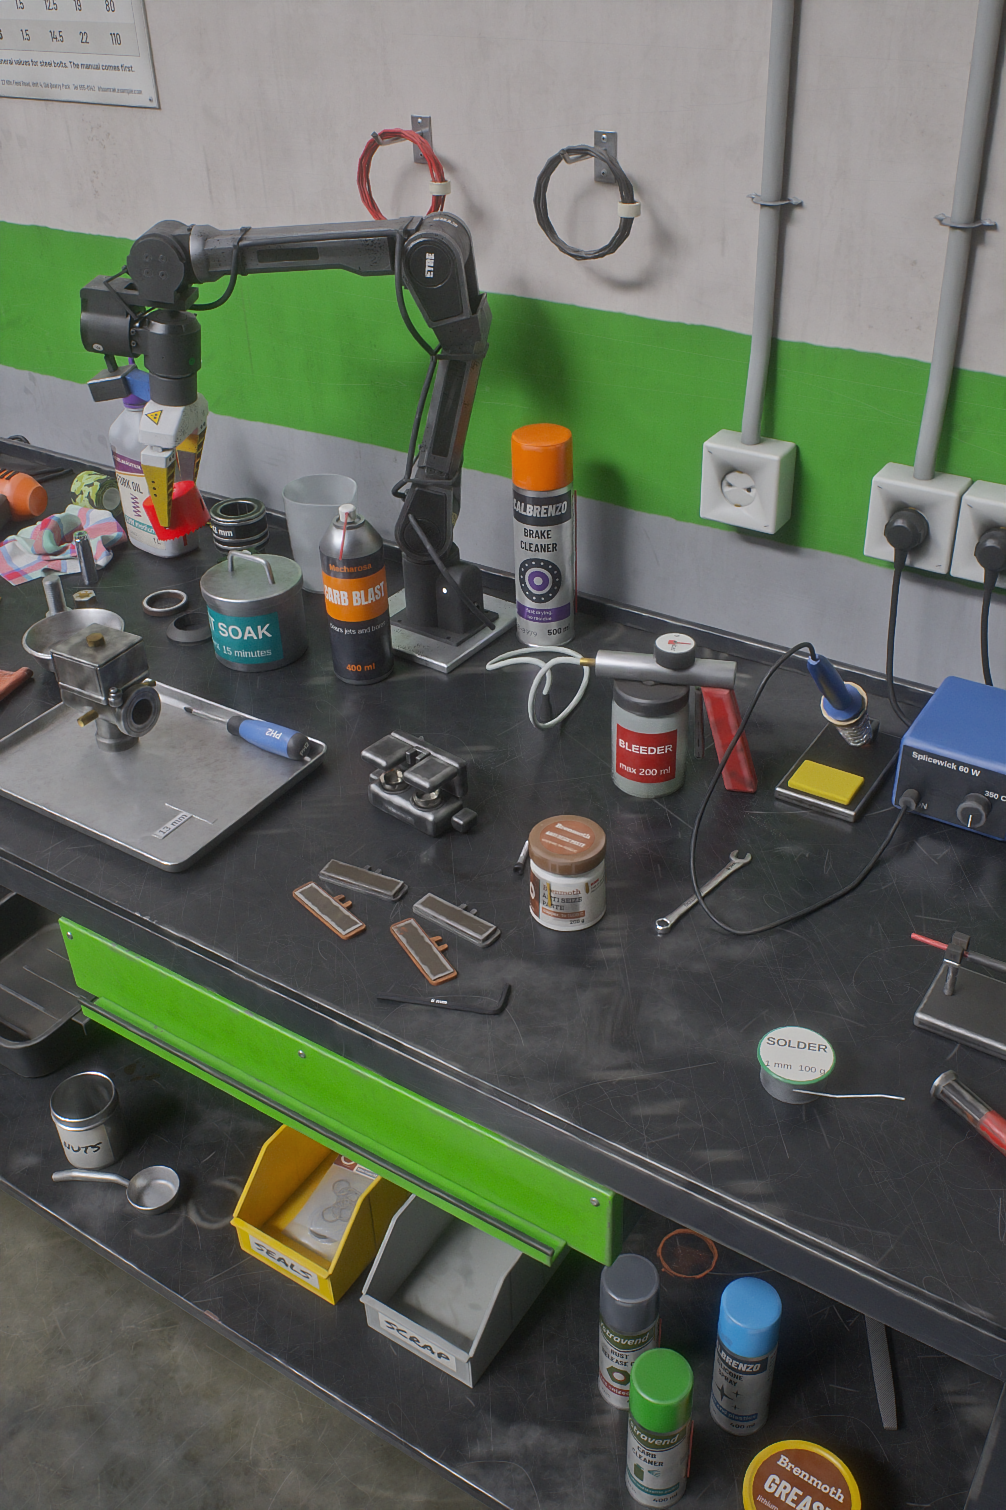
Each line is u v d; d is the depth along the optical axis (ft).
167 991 4.009
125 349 4.639
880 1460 4.826
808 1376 5.101
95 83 5.412
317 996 3.608
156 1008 4.102
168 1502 5.442
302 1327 5.348
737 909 3.830
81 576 5.664
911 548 4.243
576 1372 5.152
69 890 4.058
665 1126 3.213
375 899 3.921
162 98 5.281
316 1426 5.689
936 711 4.106
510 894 3.918
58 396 6.518
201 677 4.963
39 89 5.594
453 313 4.395
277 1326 5.355
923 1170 3.080
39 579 5.657
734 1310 4.617
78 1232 5.757
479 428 5.221
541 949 3.726
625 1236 3.477
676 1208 3.163
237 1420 5.721
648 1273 4.747
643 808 4.227
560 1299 5.411
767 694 4.734
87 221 5.836
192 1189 5.910
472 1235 5.656
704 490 4.634
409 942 3.745
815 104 3.957
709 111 4.139
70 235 5.936
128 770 4.472
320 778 4.420
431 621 5.081
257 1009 3.781
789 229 4.183
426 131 4.704
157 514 4.917
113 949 4.070
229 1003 3.857
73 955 4.238
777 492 4.492
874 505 4.317
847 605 4.716
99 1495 5.472
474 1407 5.052
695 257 4.398
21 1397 5.832
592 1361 5.187
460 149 4.675
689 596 5.065
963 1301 2.806
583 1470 4.841
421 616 5.079
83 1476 5.539
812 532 4.653
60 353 6.357
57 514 5.776
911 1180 3.059
